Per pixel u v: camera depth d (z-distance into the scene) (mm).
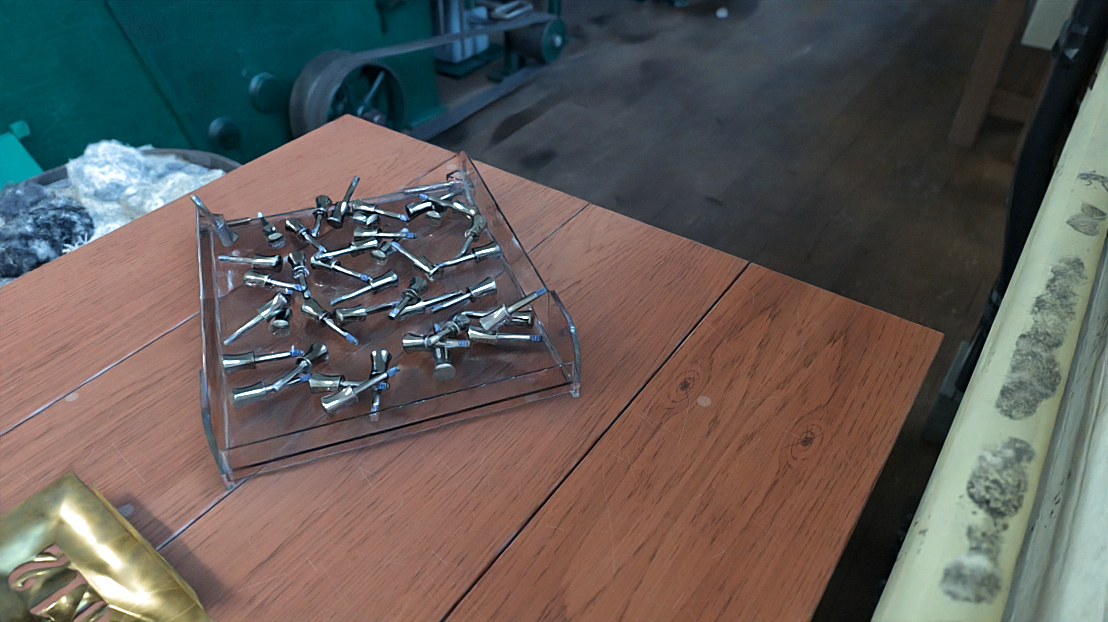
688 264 724
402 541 497
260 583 473
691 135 2551
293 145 894
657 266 721
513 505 518
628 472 540
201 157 1210
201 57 1891
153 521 506
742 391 600
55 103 1654
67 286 693
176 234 756
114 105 1759
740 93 2799
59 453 549
